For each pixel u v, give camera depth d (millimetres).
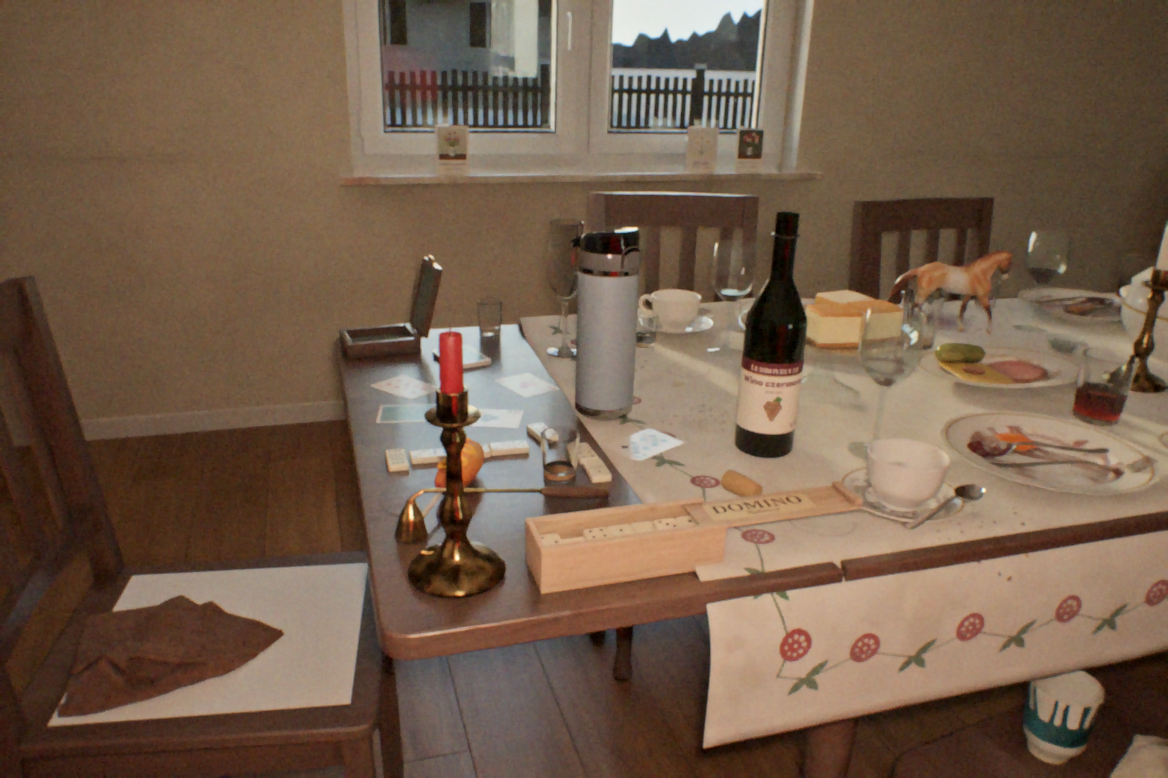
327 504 2577
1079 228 3836
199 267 2859
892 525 960
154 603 1316
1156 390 1390
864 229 2145
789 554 898
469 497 1004
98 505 1342
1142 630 1034
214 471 2754
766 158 3428
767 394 1088
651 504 901
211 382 2997
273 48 2703
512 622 791
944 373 1404
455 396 781
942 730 1771
